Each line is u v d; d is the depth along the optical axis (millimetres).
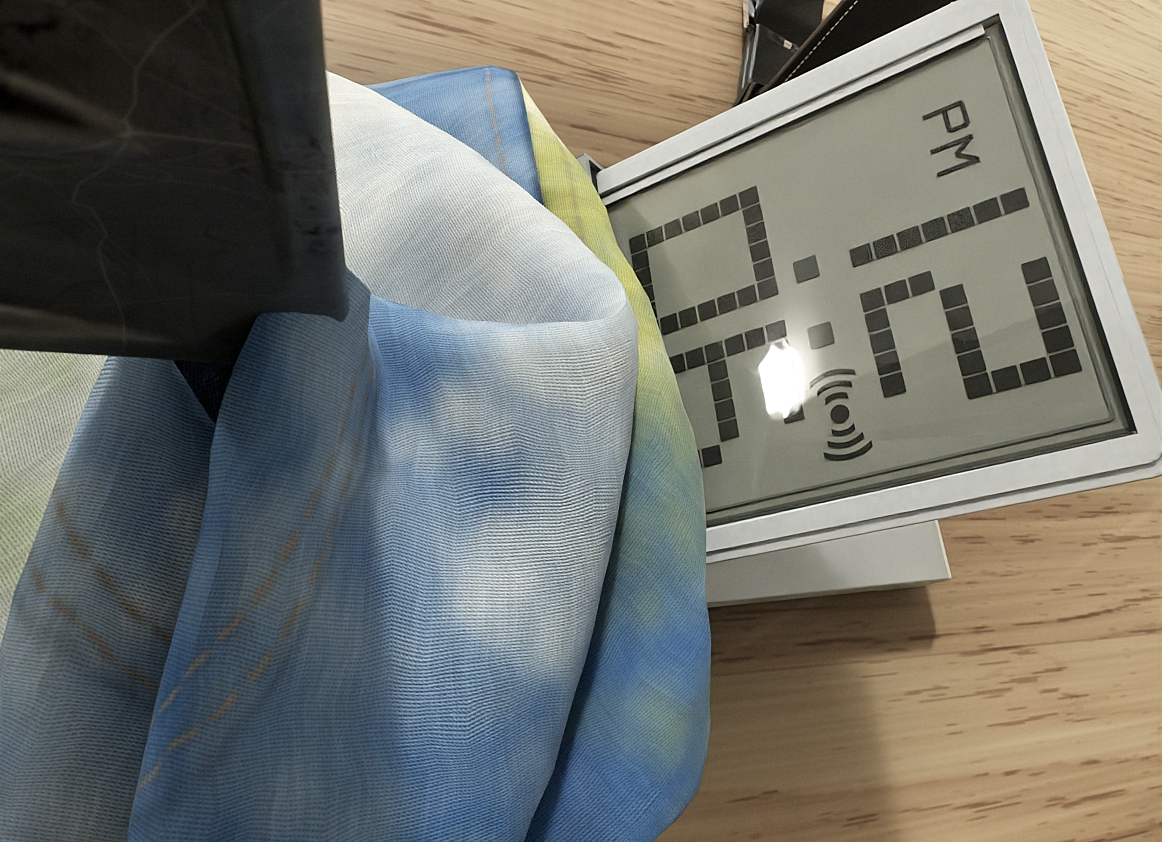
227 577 68
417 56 160
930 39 99
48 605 75
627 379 89
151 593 78
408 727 83
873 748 151
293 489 72
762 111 110
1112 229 242
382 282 105
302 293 67
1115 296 84
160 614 79
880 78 102
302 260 61
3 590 85
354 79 152
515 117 117
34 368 87
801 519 96
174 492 78
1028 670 173
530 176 113
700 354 109
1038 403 87
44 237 51
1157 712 185
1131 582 195
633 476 94
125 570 77
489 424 88
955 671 165
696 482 96
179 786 66
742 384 105
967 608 172
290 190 51
